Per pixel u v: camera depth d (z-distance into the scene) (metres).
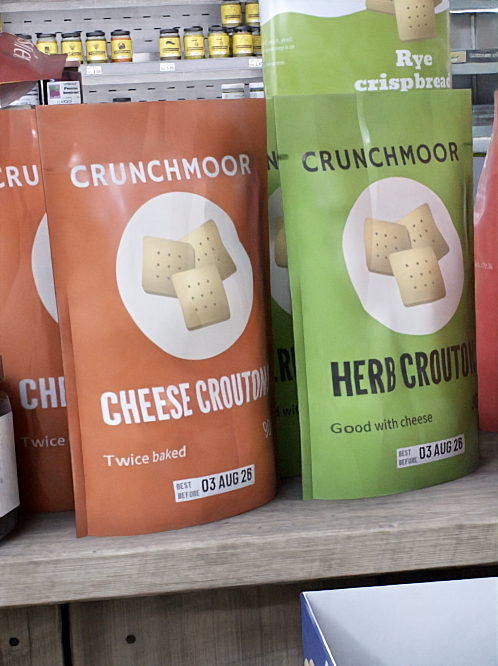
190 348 0.644
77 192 0.621
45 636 0.665
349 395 0.674
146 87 5.729
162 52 5.339
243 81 5.774
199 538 0.630
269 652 0.681
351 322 0.673
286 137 0.659
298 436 0.728
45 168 0.613
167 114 0.650
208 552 0.626
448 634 0.640
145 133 0.642
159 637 0.673
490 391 0.806
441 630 0.640
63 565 0.618
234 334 0.659
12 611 0.662
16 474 0.647
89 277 0.624
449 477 0.705
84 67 5.281
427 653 0.641
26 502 0.685
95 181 0.625
